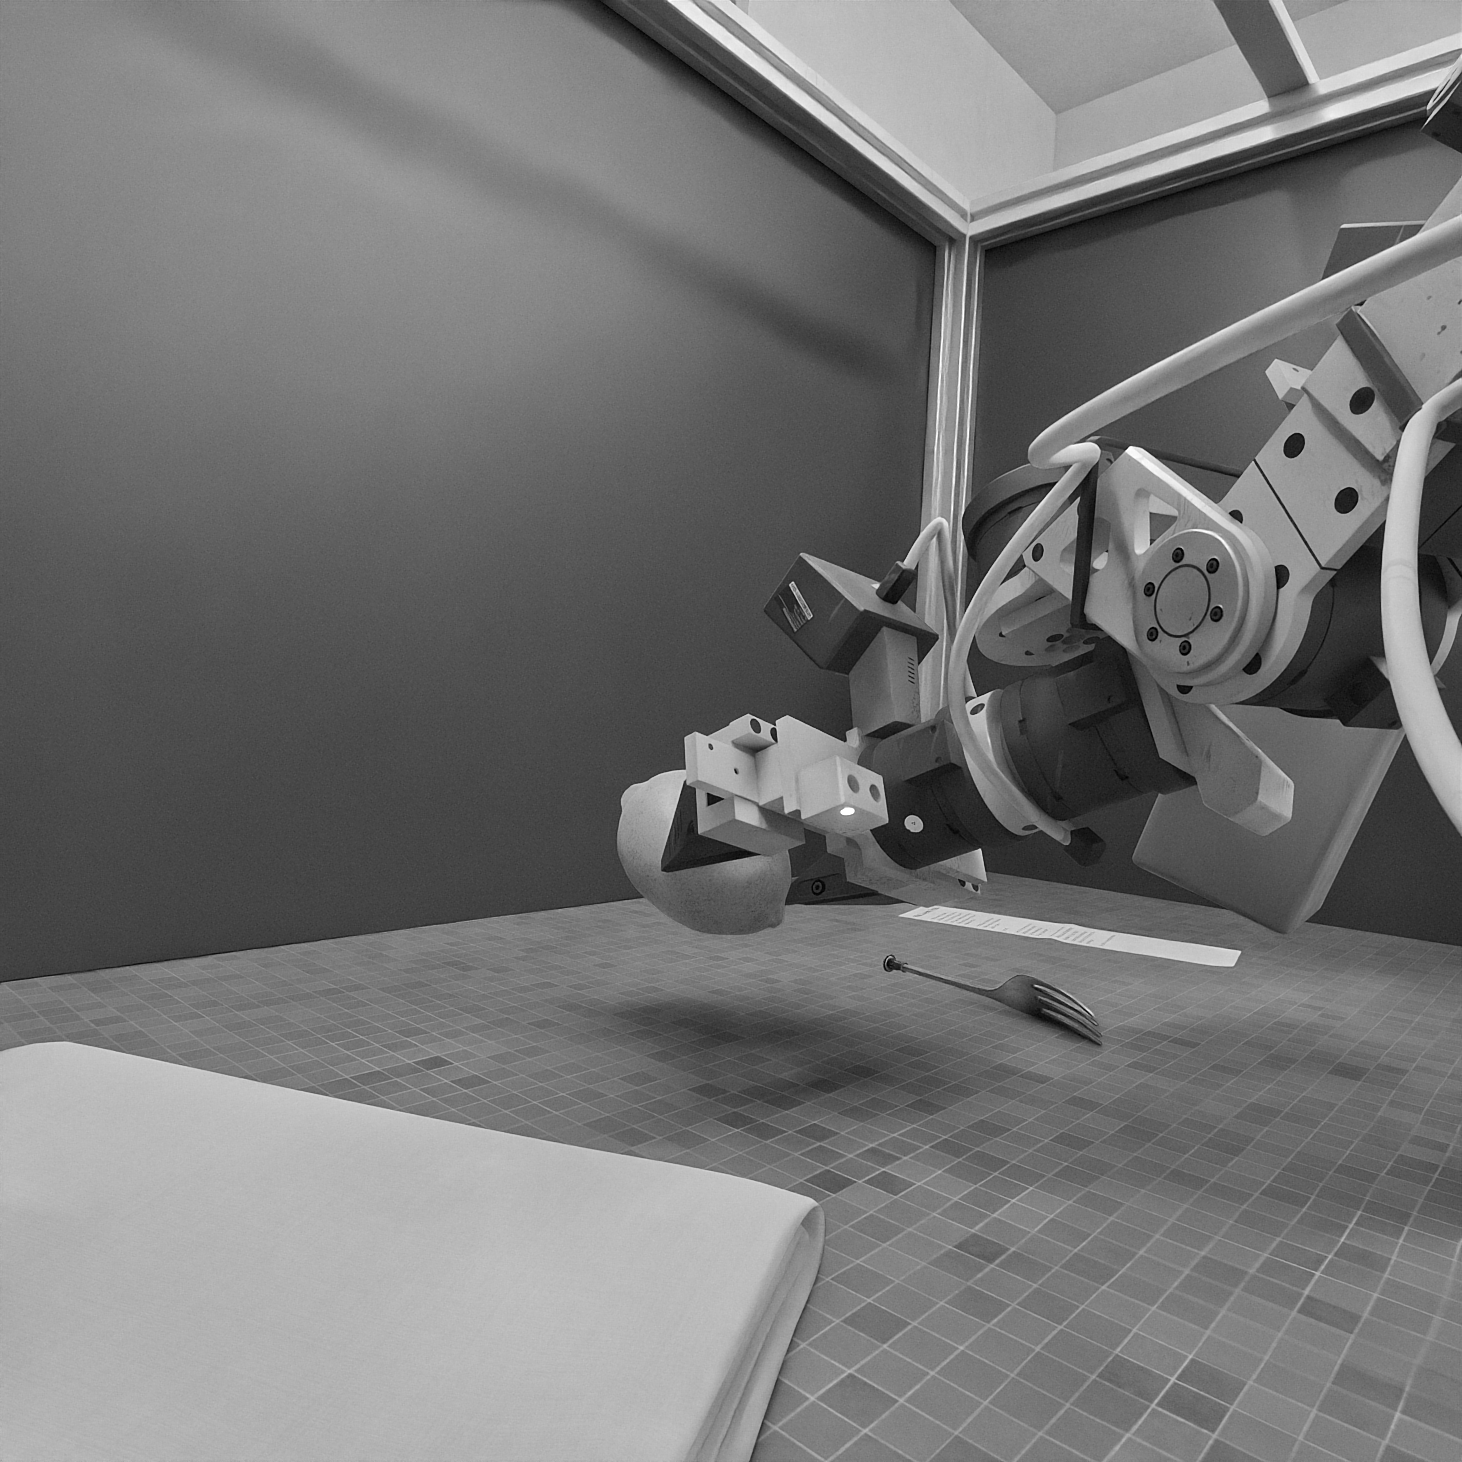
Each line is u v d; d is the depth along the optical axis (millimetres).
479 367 699
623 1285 229
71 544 525
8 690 508
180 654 567
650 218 807
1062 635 391
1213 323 955
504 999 530
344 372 628
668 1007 531
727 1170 344
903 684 435
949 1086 436
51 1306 222
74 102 516
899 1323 261
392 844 669
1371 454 242
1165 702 339
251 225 583
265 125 585
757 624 929
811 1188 334
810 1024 515
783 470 945
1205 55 2380
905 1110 406
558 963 611
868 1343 252
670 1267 235
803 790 381
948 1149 371
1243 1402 237
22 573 510
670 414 834
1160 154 960
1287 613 267
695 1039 481
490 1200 267
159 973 544
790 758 388
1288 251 913
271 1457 183
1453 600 283
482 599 710
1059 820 383
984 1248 301
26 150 502
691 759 378
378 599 653
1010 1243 305
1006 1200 333
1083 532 327
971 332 1113
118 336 536
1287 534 268
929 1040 499
